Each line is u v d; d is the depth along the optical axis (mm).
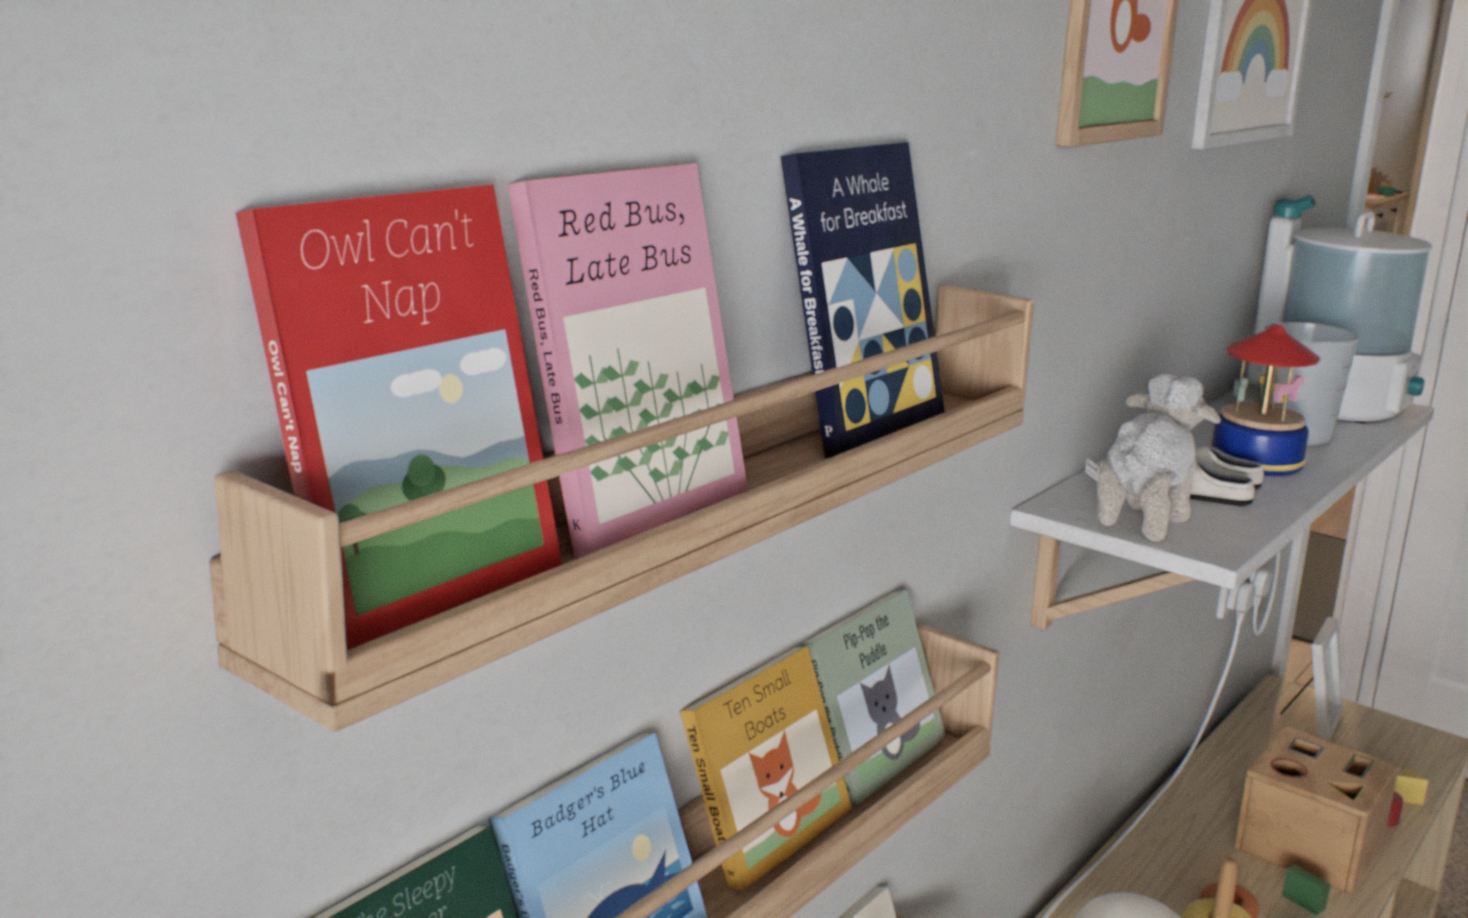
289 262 684
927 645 1315
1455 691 3225
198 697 723
